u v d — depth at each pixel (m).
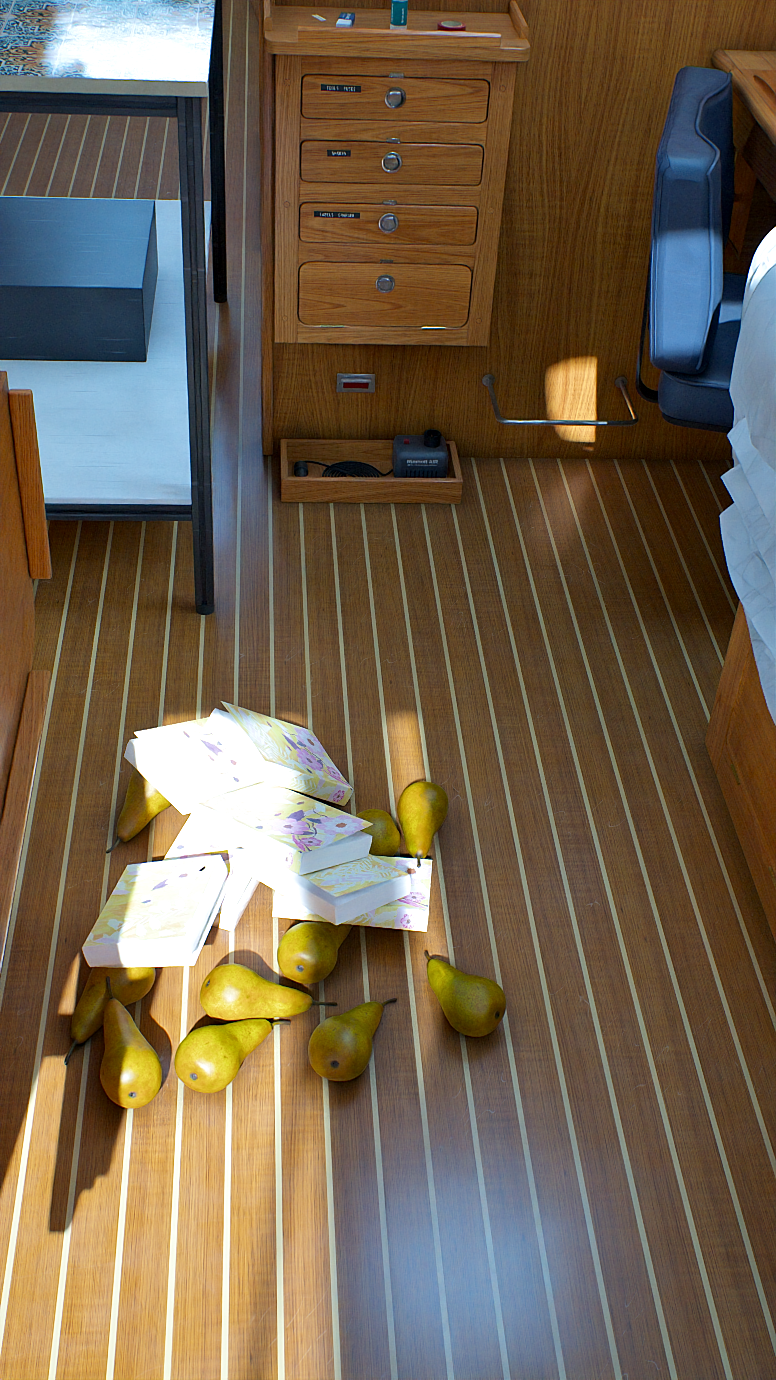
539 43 2.428
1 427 1.584
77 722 2.244
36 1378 1.473
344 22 2.265
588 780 2.199
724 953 1.950
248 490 2.780
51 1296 1.540
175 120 4.341
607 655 2.439
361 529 2.696
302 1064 1.780
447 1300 1.558
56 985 1.854
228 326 3.310
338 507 2.750
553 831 2.112
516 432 2.886
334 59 2.254
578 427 2.888
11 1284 1.548
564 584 2.592
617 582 2.605
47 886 1.982
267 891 1.995
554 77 2.464
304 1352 1.507
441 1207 1.642
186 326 2.142
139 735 2.023
